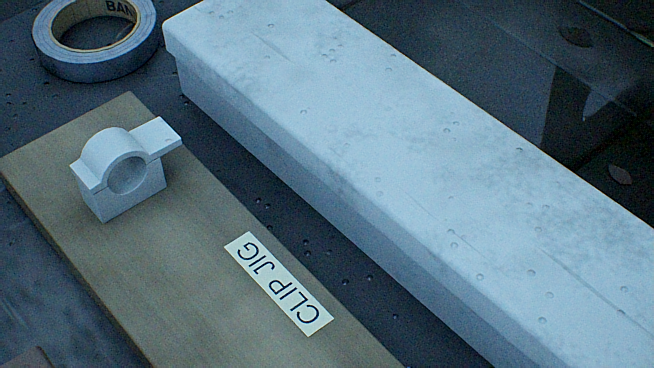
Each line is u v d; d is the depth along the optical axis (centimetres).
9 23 63.9
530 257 42.5
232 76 51.2
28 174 52.1
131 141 48.6
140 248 48.5
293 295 46.2
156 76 59.9
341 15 54.3
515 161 46.4
